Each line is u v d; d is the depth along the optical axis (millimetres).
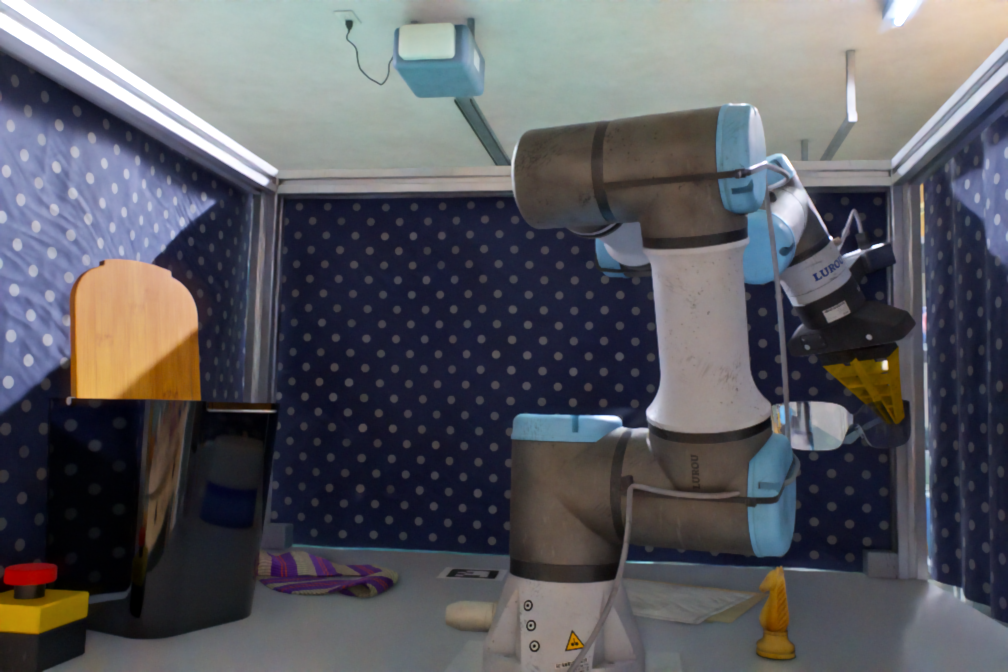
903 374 1323
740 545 653
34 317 997
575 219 665
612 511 682
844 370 953
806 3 3260
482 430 1452
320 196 1509
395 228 1523
